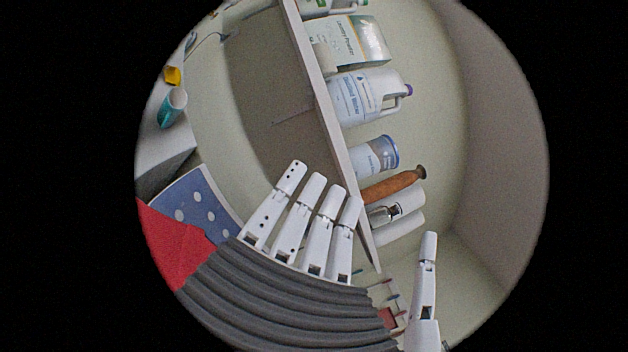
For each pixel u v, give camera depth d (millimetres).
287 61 331
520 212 224
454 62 398
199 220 189
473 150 636
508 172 344
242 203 511
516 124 204
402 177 432
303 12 154
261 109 385
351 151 326
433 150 606
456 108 529
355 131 491
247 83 327
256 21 192
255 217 62
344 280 66
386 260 1003
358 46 244
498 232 416
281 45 293
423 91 464
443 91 475
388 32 321
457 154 668
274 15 202
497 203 458
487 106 380
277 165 482
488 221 545
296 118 429
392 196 475
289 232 70
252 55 279
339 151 202
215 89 286
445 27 269
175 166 192
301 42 120
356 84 247
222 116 346
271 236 624
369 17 192
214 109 321
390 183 429
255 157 449
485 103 386
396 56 380
